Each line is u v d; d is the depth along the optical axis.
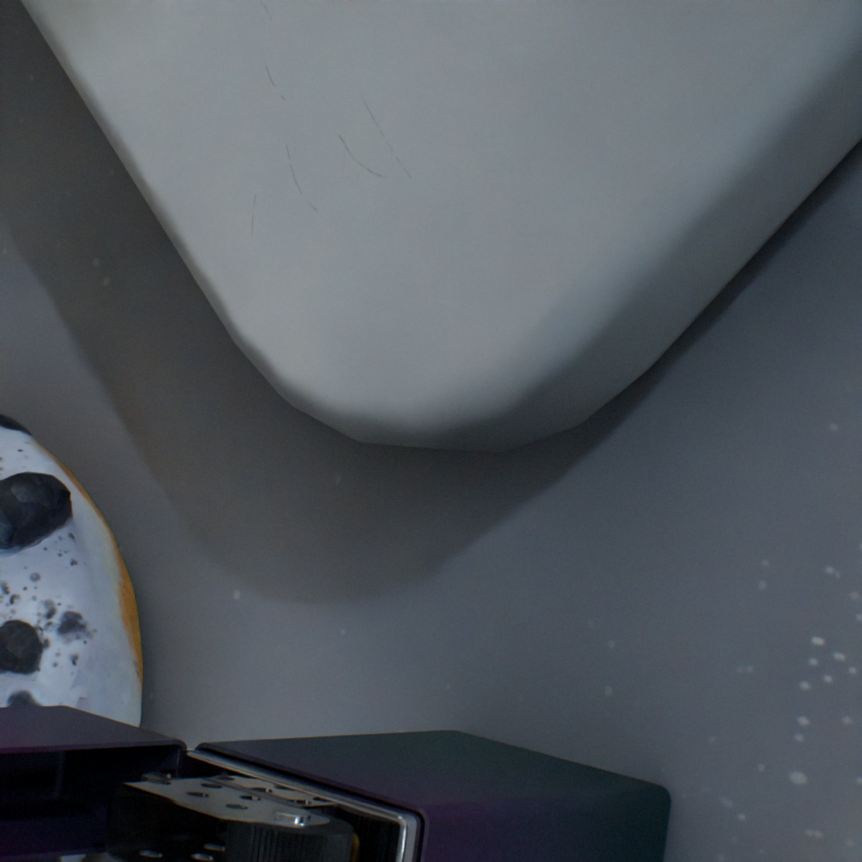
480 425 0.230
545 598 0.247
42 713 0.228
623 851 0.229
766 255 0.232
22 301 0.303
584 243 0.219
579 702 0.243
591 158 0.219
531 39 0.225
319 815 0.206
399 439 0.236
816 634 0.226
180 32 0.255
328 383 0.238
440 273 0.230
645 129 0.216
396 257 0.234
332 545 0.266
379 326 0.234
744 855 0.230
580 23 0.221
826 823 0.224
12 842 0.216
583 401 0.231
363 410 0.236
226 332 0.279
